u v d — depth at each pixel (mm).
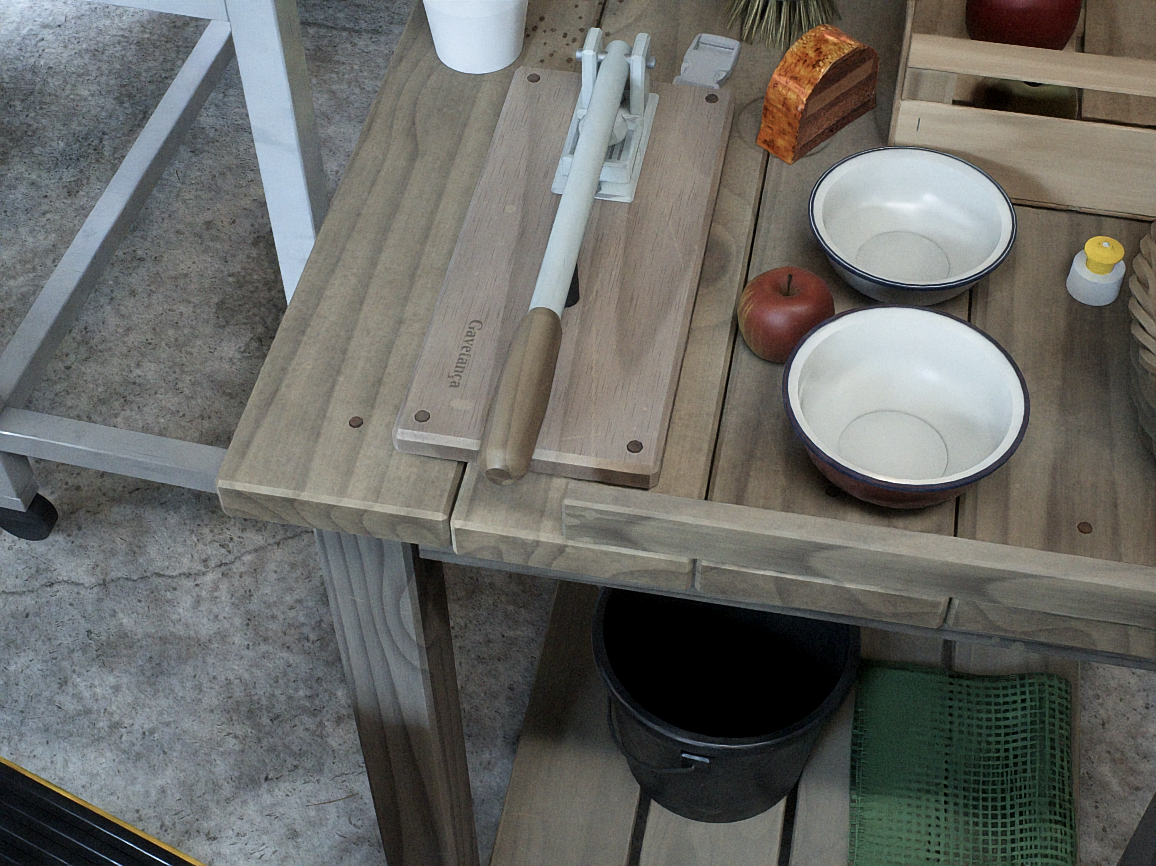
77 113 2377
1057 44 1124
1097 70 1002
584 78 1074
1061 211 1071
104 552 1892
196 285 2158
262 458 950
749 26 1175
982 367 930
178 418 2016
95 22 2510
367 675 1125
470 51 1144
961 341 934
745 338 981
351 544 1009
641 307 993
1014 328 1007
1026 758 1523
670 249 1024
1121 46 1164
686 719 1571
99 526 1915
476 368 964
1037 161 1040
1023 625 894
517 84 1126
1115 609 863
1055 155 1034
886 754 1549
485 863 1649
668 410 946
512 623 1826
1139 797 1686
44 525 1869
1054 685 1570
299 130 1309
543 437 931
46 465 1973
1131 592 850
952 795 1520
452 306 996
